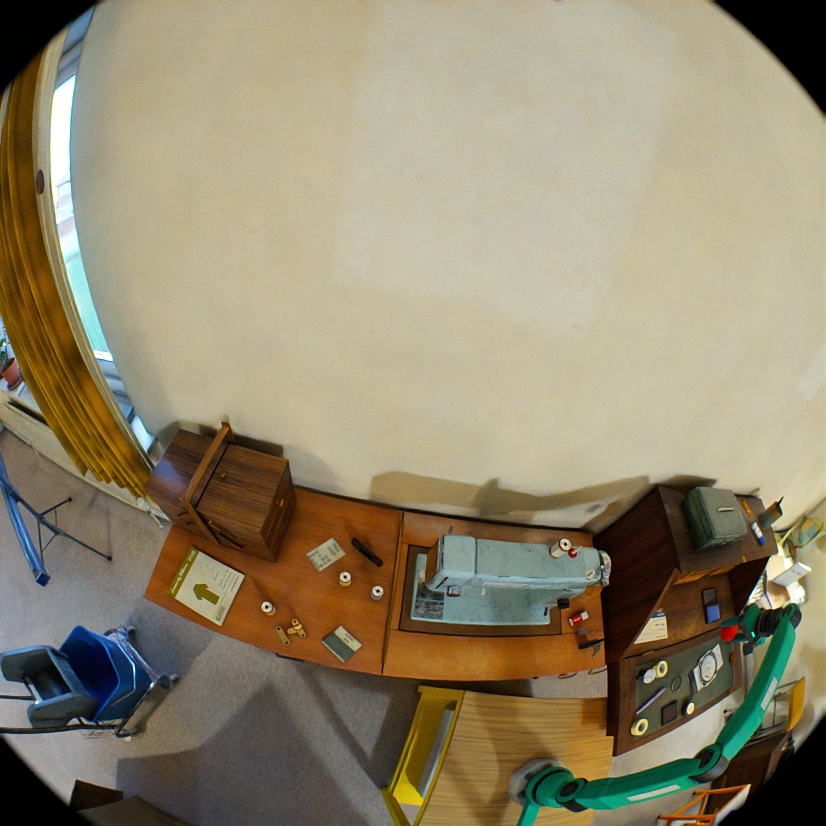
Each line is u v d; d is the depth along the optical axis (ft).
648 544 2.333
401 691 3.568
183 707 2.582
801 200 0.500
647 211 1.062
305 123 1.003
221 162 1.109
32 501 3.619
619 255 1.262
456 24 0.611
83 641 2.017
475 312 1.625
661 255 1.192
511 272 1.444
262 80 0.816
